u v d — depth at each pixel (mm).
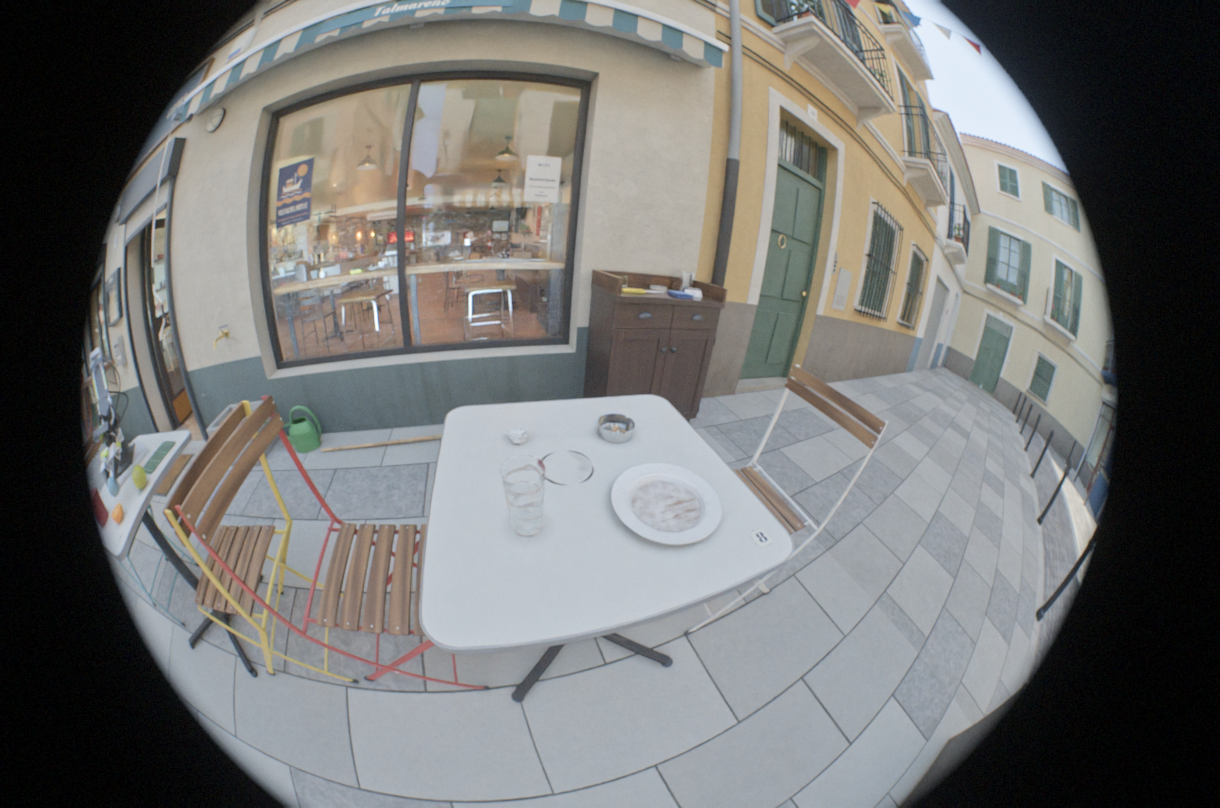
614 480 589
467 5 615
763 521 502
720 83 1426
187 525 169
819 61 1260
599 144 1490
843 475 1750
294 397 1457
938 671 379
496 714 584
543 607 347
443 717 527
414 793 232
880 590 918
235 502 897
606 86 1303
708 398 2662
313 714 315
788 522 833
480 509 487
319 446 1515
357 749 291
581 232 1766
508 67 1142
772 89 1502
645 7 991
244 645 349
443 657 723
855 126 1835
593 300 1885
